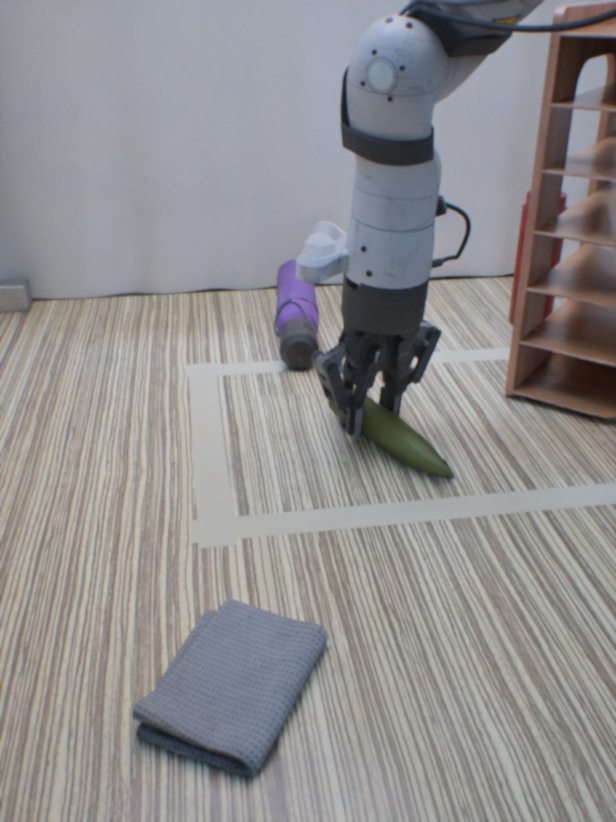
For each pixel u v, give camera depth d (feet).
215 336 3.363
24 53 3.259
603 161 2.579
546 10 3.496
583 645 1.826
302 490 2.369
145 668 1.766
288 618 1.824
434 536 2.177
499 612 1.919
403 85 1.853
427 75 1.845
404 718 1.648
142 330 3.419
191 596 1.969
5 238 3.632
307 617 1.905
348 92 1.956
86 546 2.140
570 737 1.607
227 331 3.409
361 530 2.200
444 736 1.609
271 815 1.459
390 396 2.579
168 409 2.805
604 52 2.661
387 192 2.061
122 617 1.905
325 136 3.601
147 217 3.637
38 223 3.585
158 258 3.724
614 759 1.562
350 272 2.244
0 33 3.224
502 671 1.758
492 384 2.973
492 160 3.758
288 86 3.493
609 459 2.518
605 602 1.949
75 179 3.508
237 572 2.047
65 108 3.370
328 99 3.526
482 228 3.911
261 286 3.871
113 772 1.537
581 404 2.753
